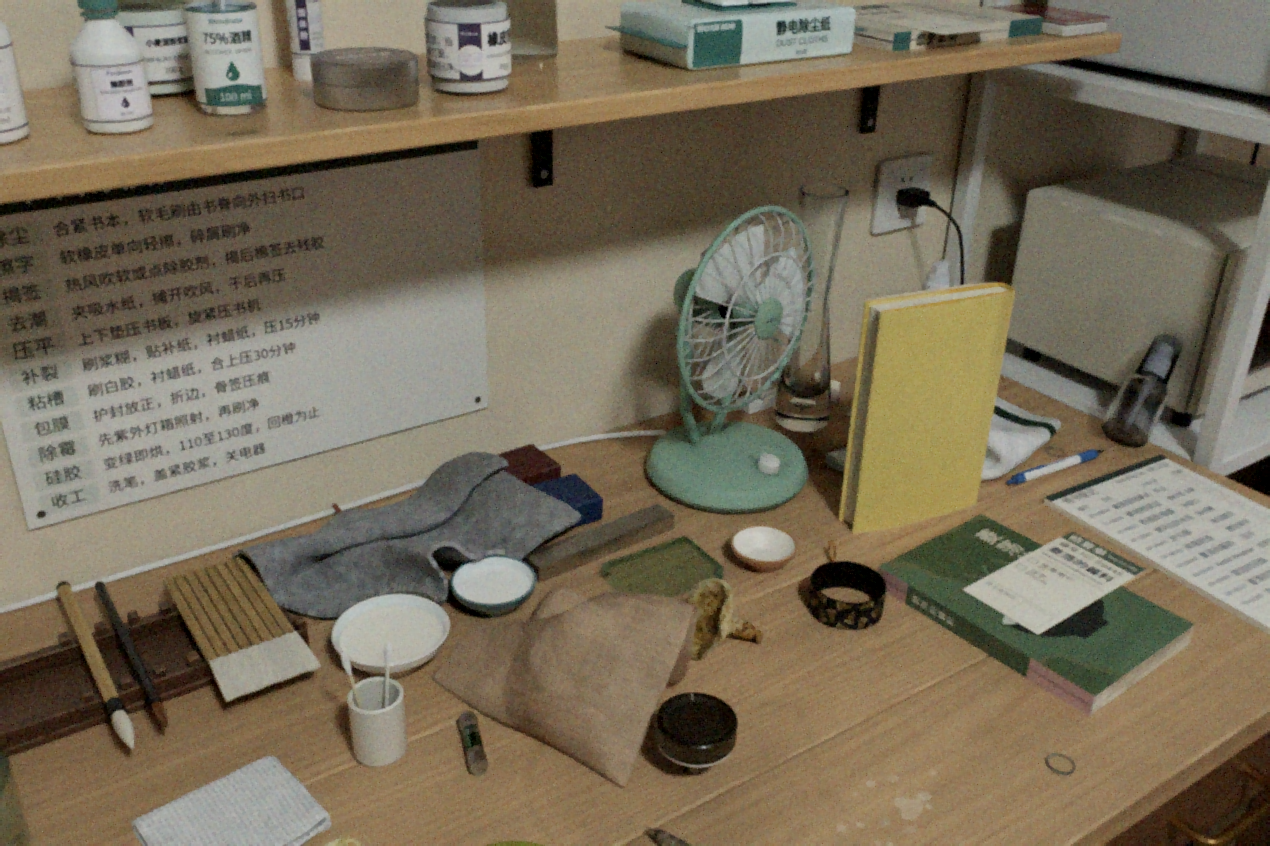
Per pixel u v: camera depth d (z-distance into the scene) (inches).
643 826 30.48
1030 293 56.34
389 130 30.12
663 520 42.61
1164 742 33.72
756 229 41.39
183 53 31.70
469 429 46.07
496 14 32.41
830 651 37.05
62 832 29.86
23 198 25.90
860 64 38.71
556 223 44.60
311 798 30.36
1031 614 37.66
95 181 26.60
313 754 32.52
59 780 31.44
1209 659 37.13
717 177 48.23
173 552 40.88
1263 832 46.83
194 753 32.45
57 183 26.17
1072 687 34.81
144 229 35.87
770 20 37.79
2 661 34.39
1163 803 33.06
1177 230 50.04
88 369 36.56
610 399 49.65
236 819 29.88
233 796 30.57
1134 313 51.96
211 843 29.17
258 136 28.57
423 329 42.87
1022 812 31.22
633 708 32.19
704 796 31.46
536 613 37.30
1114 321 52.89
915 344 40.12
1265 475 91.44
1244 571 41.08
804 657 36.76
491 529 41.61
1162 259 50.21
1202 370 49.93
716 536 42.80
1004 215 60.02
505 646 34.32
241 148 28.17
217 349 38.70
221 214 37.03
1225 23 45.38
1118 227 51.57
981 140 55.03
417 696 34.74
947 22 42.85
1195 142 65.68
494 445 47.08
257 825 29.72
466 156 41.12
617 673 32.45
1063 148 60.64
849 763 32.69
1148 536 42.96
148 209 35.71
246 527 42.14
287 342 40.02
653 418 51.02
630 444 48.88
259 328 39.25
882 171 53.16
